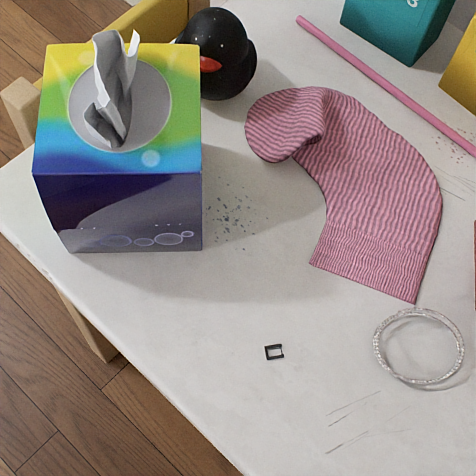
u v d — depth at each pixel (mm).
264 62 618
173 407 955
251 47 563
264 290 512
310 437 462
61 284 507
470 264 531
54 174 406
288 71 615
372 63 624
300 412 470
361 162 565
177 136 420
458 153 581
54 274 510
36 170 406
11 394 953
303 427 465
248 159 567
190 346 488
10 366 971
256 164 565
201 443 934
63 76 437
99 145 415
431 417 473
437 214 546
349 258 523
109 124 427
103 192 423
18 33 1267
